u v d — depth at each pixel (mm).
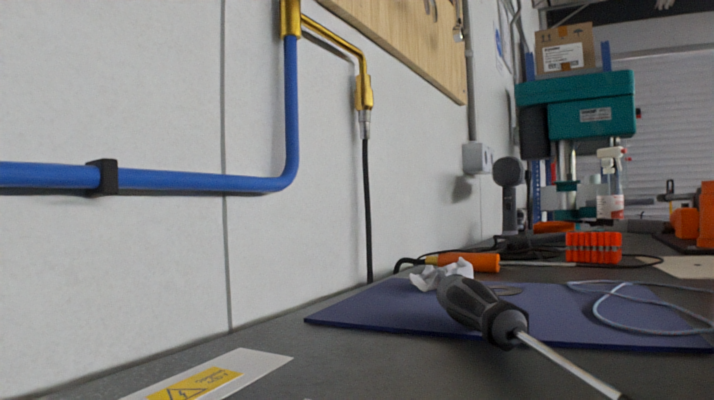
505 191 916
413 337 286
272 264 417
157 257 302
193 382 211
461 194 1040
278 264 425
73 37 243
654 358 214
